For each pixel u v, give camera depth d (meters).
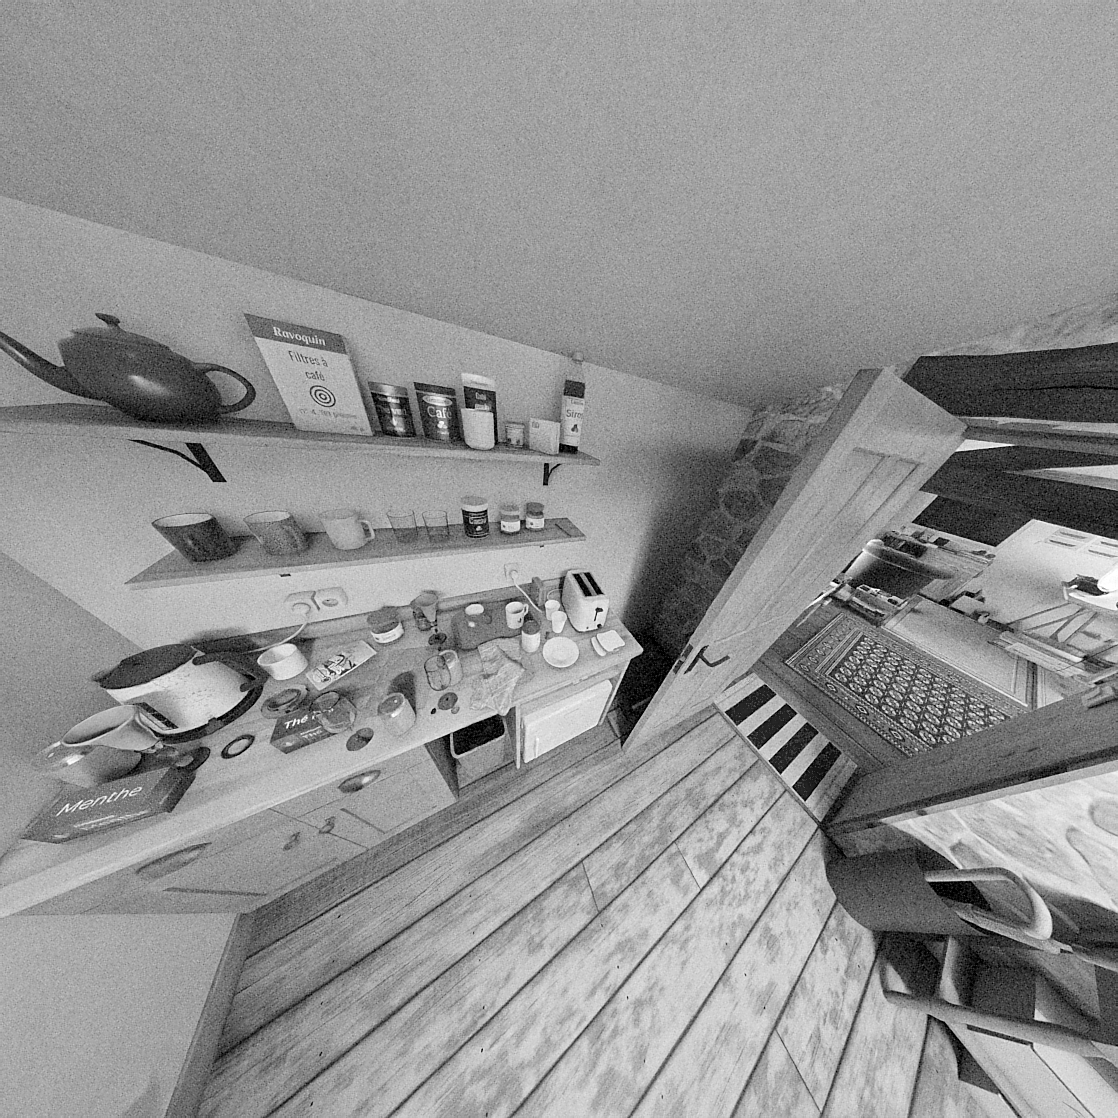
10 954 0.450
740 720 1.745
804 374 0.931
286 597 0.794
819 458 0.508
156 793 0.501
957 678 2.441
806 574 0.946
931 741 1.830
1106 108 0.302
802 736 1.716
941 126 0.312
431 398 0.606
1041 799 0.770
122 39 0.239
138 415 0.418
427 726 0.720
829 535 0.792
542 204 0.381
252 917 0.852
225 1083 0.671
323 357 0.502
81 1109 0.491
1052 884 0.774
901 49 0.257
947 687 2.317
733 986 0.901
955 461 1.885
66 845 0.470
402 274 0.487
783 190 0.372
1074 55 0.264
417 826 1.107
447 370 0.666
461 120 0.296
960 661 2.673
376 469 0.716
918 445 0.680
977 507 3.485
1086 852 0.720
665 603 2.083
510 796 1.236
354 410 0.564
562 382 0.809
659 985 0.881
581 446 0.964
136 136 0.300
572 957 0.900
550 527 1.007
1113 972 0.650
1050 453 1.588
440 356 0.645
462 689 0.823
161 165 0.326
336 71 0.260
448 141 0.312
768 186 0.367
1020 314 0.649
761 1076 0.780
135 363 0.387
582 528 1.205
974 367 0.748
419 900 0.951
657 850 1.157
